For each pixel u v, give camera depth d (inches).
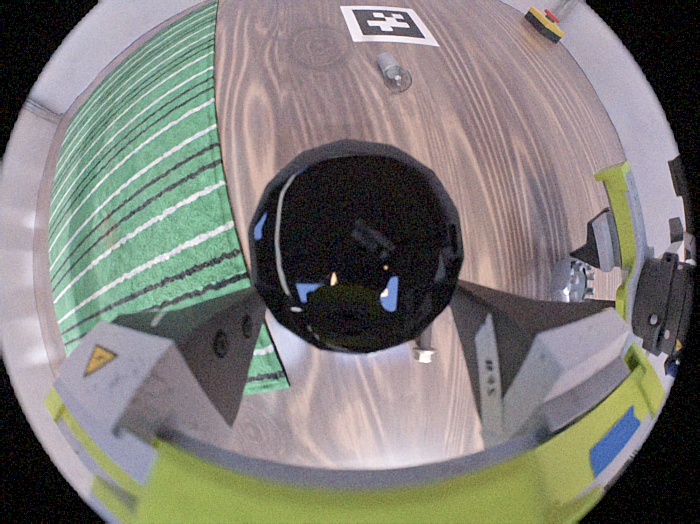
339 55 6.41
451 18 6.54
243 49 6.42
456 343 6.22
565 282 5.47
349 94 6.37
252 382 6.02
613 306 3.87
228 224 6.11
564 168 6.37
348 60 6.40
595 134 6.48
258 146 6.32
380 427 6.16
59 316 5.96
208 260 6.09
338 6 6.50
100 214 6.10
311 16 6.48
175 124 6.18
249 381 6.02
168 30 6.36
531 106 6.43
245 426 6.14
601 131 6.50
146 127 6.18
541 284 6.27
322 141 6.33
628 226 2.42
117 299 6.04
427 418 6.17
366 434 6.15
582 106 6.52
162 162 6.15
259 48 6.42
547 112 6.44
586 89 6.60
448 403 6.18
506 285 6.26
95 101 6.26
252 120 6.34
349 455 6.13
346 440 6.14
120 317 1.97
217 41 6.45
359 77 6.39
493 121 6.38
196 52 6.27
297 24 6.46
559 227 6.32
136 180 6.13
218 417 1.98
